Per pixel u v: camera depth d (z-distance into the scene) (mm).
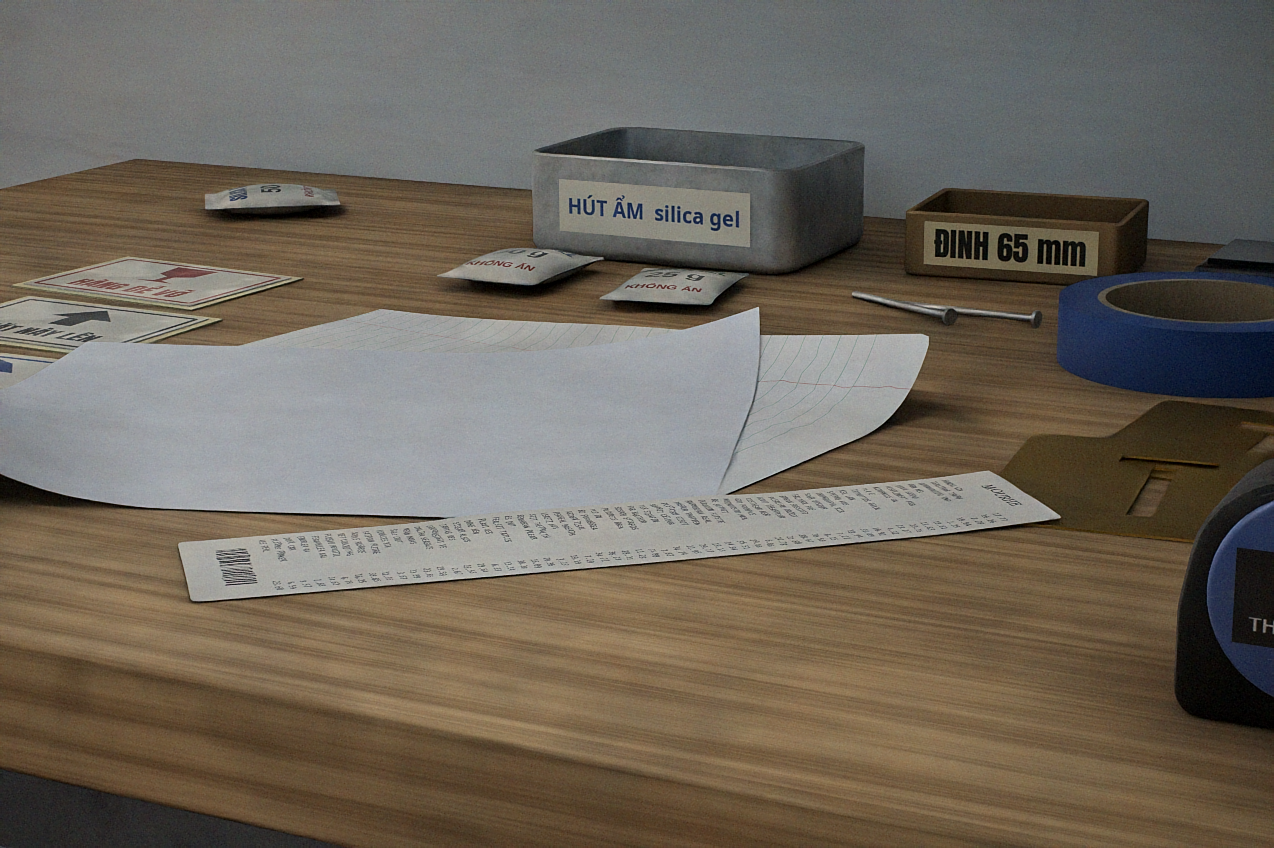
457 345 977
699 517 745
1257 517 564
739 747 572
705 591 682
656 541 724
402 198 1323
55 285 1096
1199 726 583
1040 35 1197
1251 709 580
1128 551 714
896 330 1000
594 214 1141
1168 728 582
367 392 900
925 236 1101
